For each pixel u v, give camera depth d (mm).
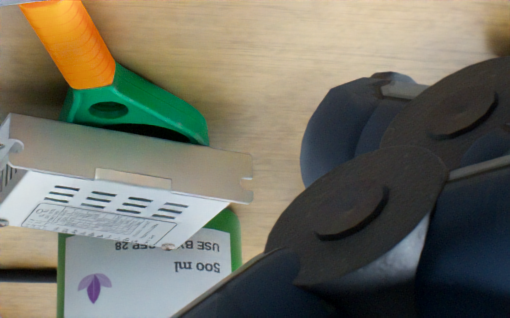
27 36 482
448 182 102
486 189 98
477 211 97
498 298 95
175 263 587
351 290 100
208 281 585
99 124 518
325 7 466
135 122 516
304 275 102
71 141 506
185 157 521
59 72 504
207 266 589
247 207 613
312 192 112
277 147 560
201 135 526
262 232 639
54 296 712
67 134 507
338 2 463
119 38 483
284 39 484
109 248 593
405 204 102
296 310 101
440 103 133
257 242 649
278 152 564
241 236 643
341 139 144
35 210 528
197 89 516
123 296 581
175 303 578
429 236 99
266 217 623
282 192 599
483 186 98
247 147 560
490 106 127
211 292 107
